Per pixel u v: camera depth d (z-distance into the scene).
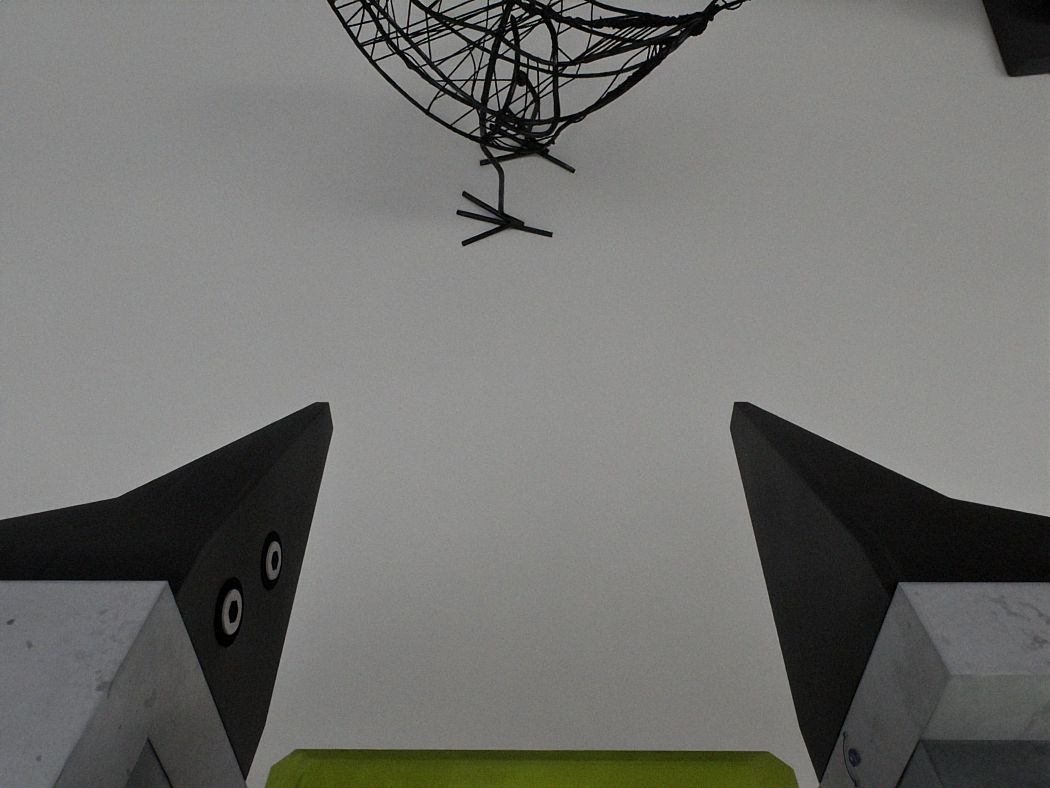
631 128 0.358
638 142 0.356
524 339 0.327
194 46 0.354
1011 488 0.324
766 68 0.371
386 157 0.346
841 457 0.108
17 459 0.301
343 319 0.324
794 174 0.357
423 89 0.356
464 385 0.320
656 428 0.321
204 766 0.084
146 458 0.304
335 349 0.321
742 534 0.312
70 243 0.325
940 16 0.386
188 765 0.080
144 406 0.309
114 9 0.357
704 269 0.341
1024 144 0.370
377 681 0.288
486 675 0.291
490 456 0.313
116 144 0.339
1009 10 0.375
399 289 0.330
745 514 0.314
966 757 0.069
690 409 0.324
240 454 0.110
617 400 0.323
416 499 0.307
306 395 0.315
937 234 0.354
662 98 0.363
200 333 0.319
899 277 0.347
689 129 0.360
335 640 0.291
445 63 0.360
